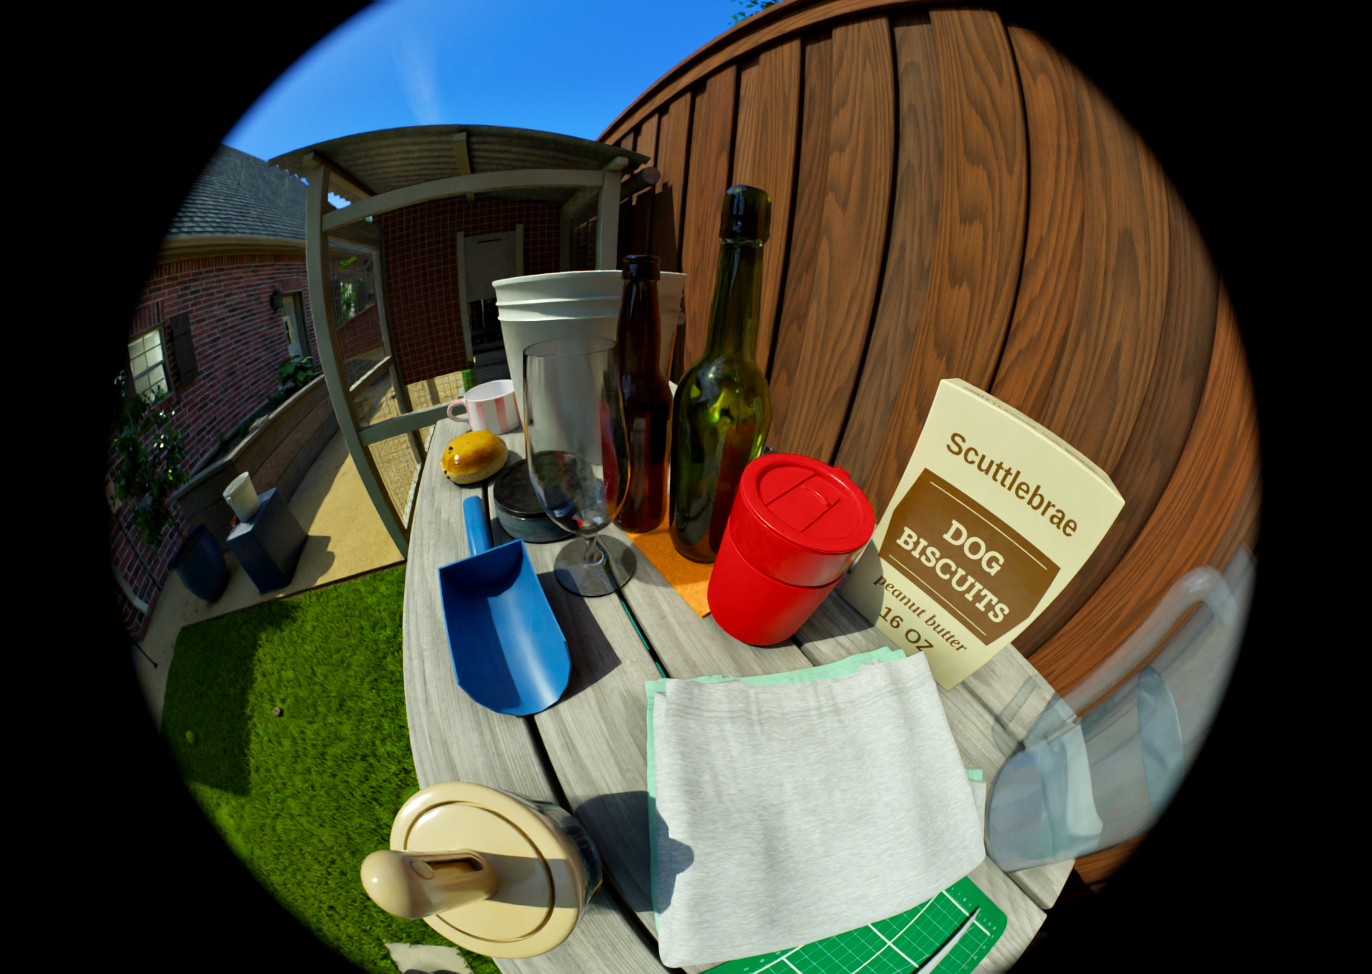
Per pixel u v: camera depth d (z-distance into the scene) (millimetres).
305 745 333
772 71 302
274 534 738
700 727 159
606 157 690
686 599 255
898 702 160
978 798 95
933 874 54
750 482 178
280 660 498
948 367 368
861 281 442
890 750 136
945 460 162
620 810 126
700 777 131
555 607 239
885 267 404
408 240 916
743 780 133
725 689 186
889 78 161
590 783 137
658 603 253
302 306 2499
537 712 168
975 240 246
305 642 622
